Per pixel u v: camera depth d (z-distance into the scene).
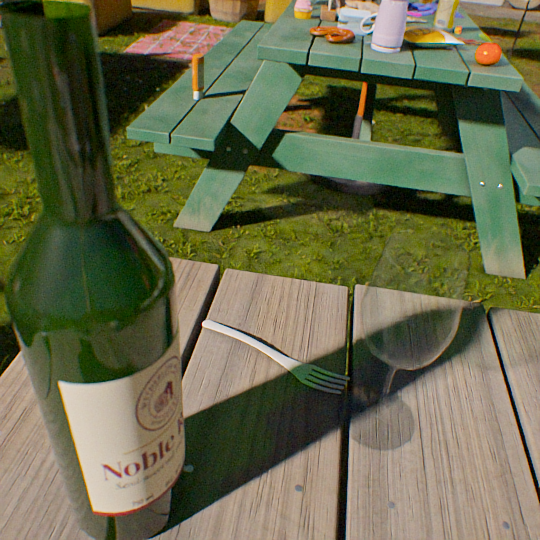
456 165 1.747
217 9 5.158
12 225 1.927
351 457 0.385
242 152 1.787
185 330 0.478
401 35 1.426
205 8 5.483
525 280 1.930
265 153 1.819
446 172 1.767
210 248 1.918
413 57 1.456
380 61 1.365
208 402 0.414
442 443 0.402
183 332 0.475
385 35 1.417
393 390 0.441
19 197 2.093
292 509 0.348
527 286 1.899
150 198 2.179
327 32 1.512
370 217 2.199
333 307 0.523
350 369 0.477
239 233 2.019
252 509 0.345
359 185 2.343
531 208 2.397
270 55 1.396
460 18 2.013
